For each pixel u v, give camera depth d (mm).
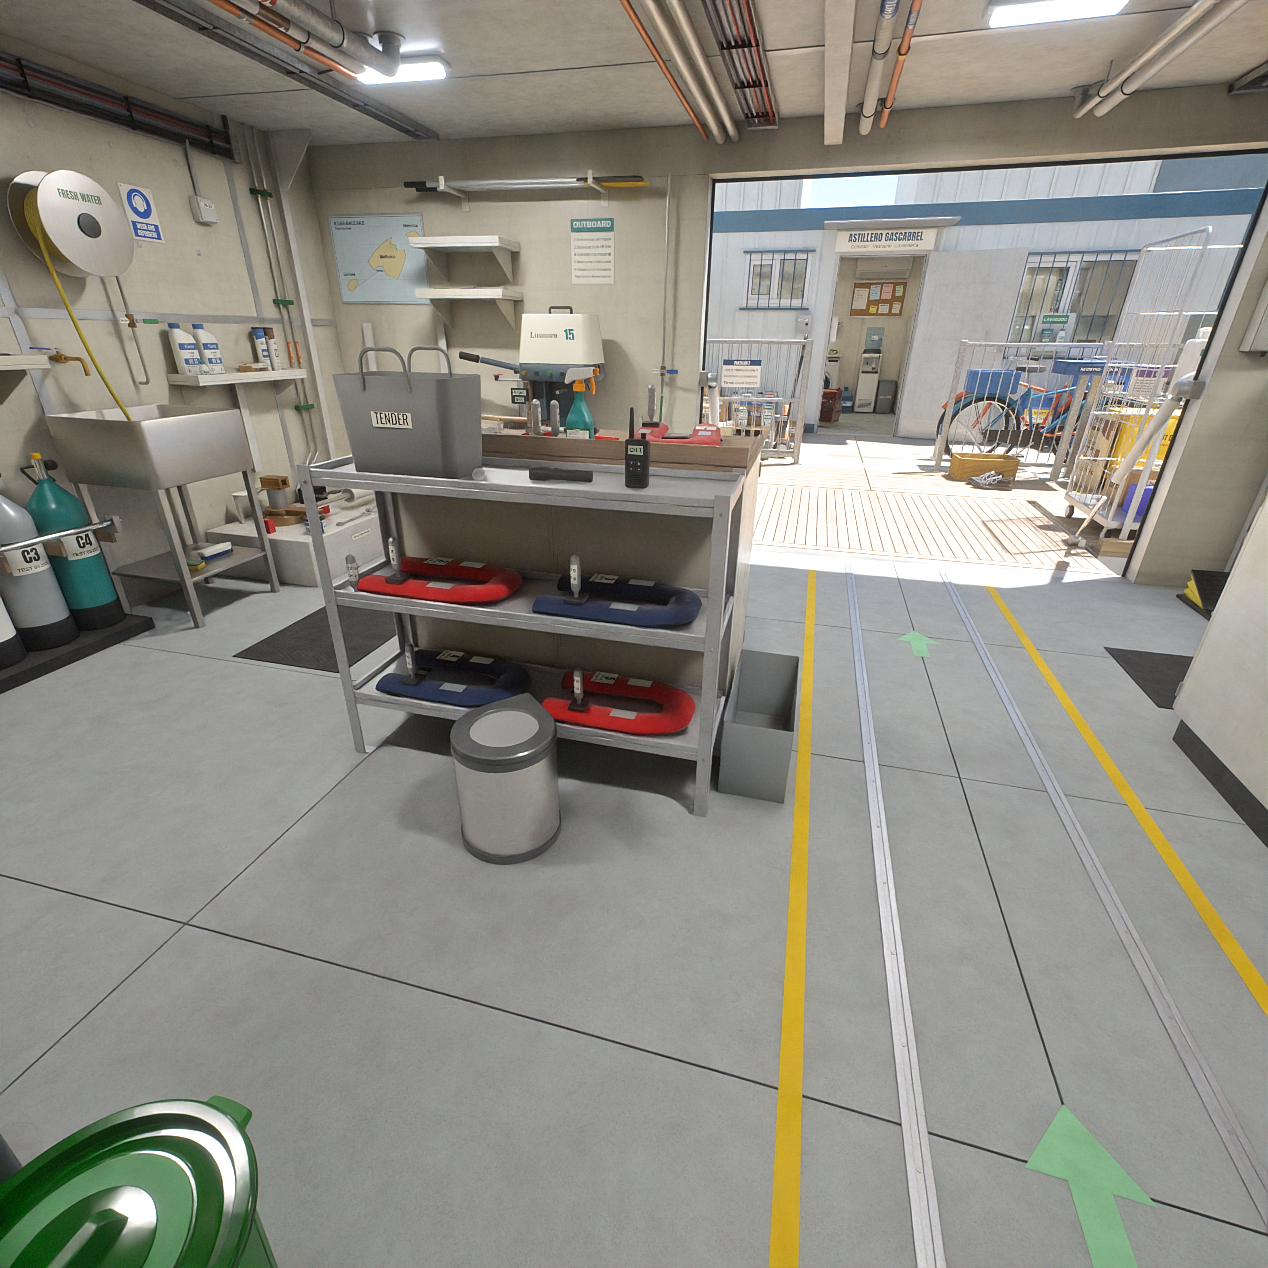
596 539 1859
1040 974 1335
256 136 3308
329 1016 1234
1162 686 2428
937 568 3639
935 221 7039
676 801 1804
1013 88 2669
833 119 2645
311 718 2168
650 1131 1064
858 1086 1132
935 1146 1052
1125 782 1909
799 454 6462
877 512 4773
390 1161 1024
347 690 1901
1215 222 6763
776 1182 1003
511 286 3656
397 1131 1061
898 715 2227
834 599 3196
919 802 1815
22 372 2335
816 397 8390
